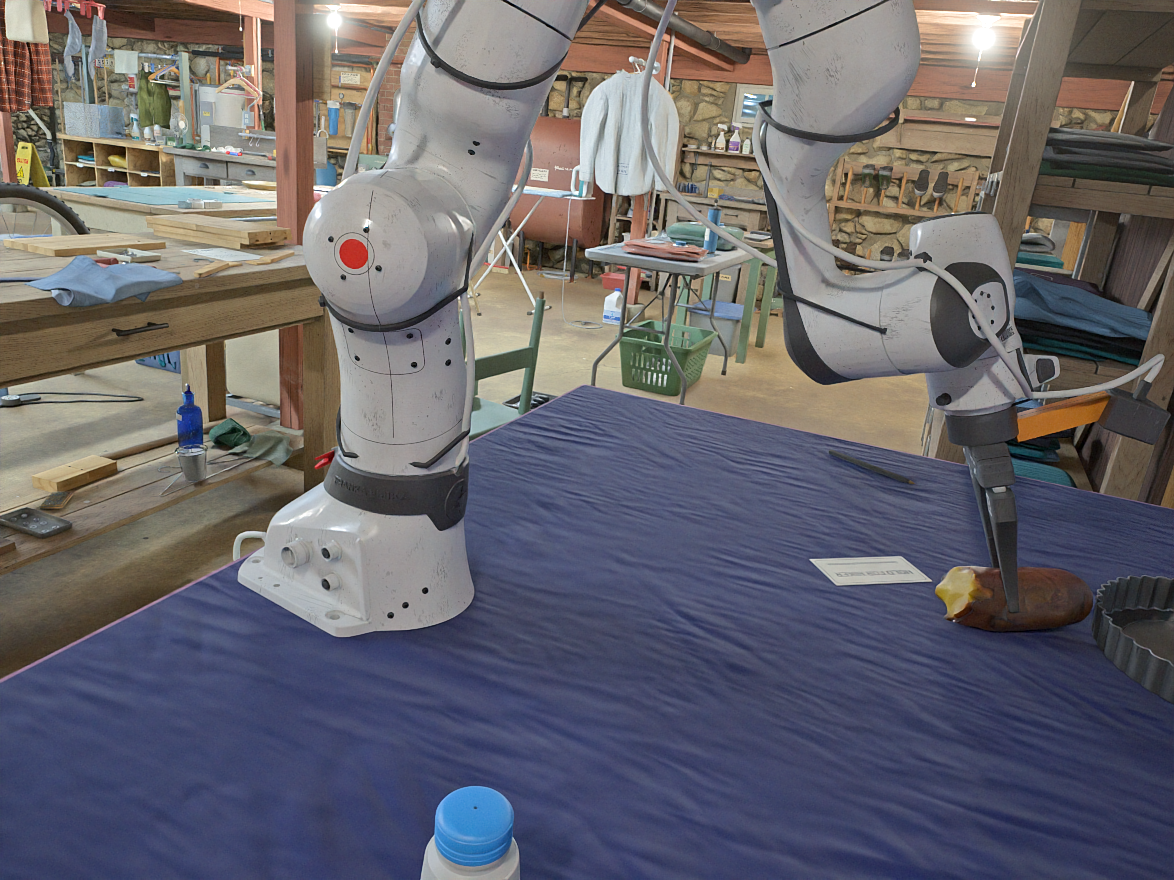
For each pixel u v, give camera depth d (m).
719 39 6.369
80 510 2.302
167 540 2.568
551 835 0.558
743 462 1.279
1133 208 1.700
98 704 0.635
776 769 0.640
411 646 0.744
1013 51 5.911
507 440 1.269
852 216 7.506
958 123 6.881
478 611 0.809
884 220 7.389
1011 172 1.731
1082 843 0.598
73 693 0.643
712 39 6.134
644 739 0.658
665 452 1.287
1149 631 0.899
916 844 0.582
